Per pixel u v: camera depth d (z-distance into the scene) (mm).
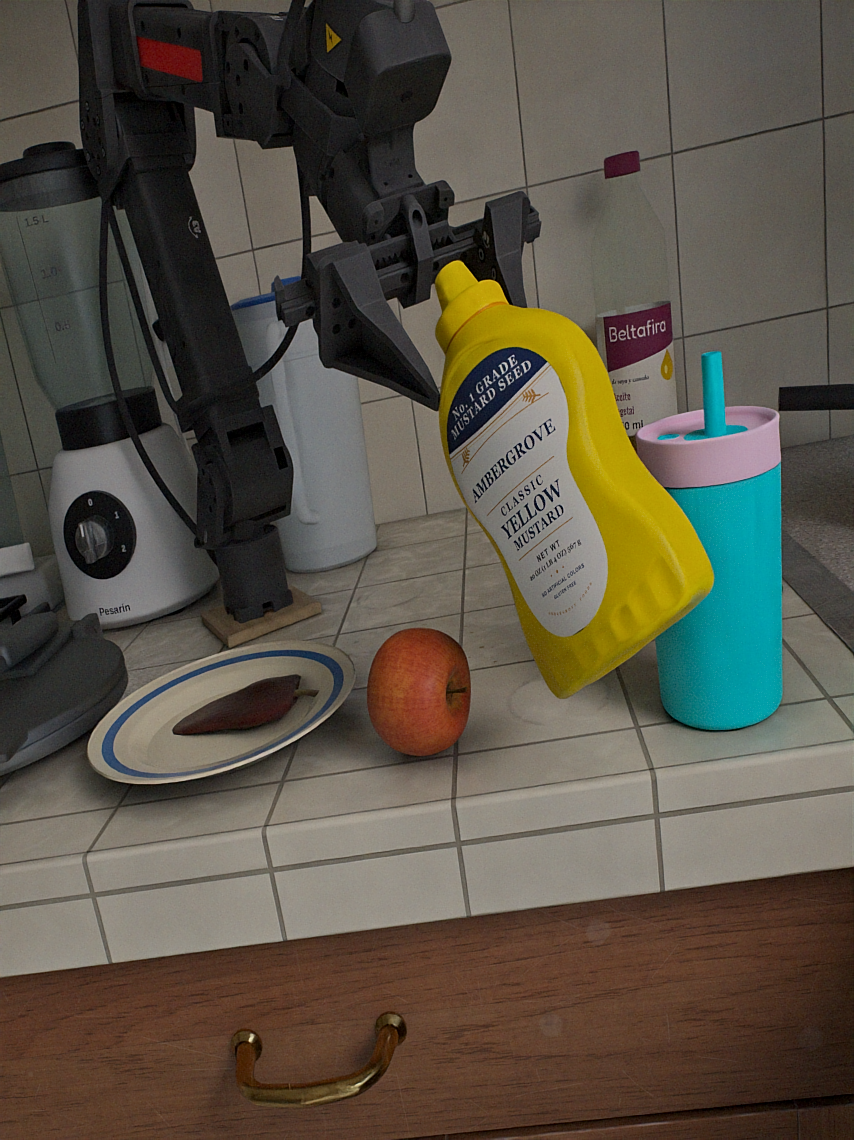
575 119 930
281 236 982
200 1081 564
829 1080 528
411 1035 543
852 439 971
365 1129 564
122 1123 577
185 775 522
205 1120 571
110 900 504
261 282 996
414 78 444
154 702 642
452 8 913
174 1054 560
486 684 598
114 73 715
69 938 513
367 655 687
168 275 737
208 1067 560
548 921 515
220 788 541
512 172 948
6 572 988
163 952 510
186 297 740
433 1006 536
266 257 989
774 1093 534
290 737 540
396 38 430
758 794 458
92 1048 563
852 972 509
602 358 916
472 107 935
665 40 906
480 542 901
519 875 480
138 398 865
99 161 745
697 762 463
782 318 965
